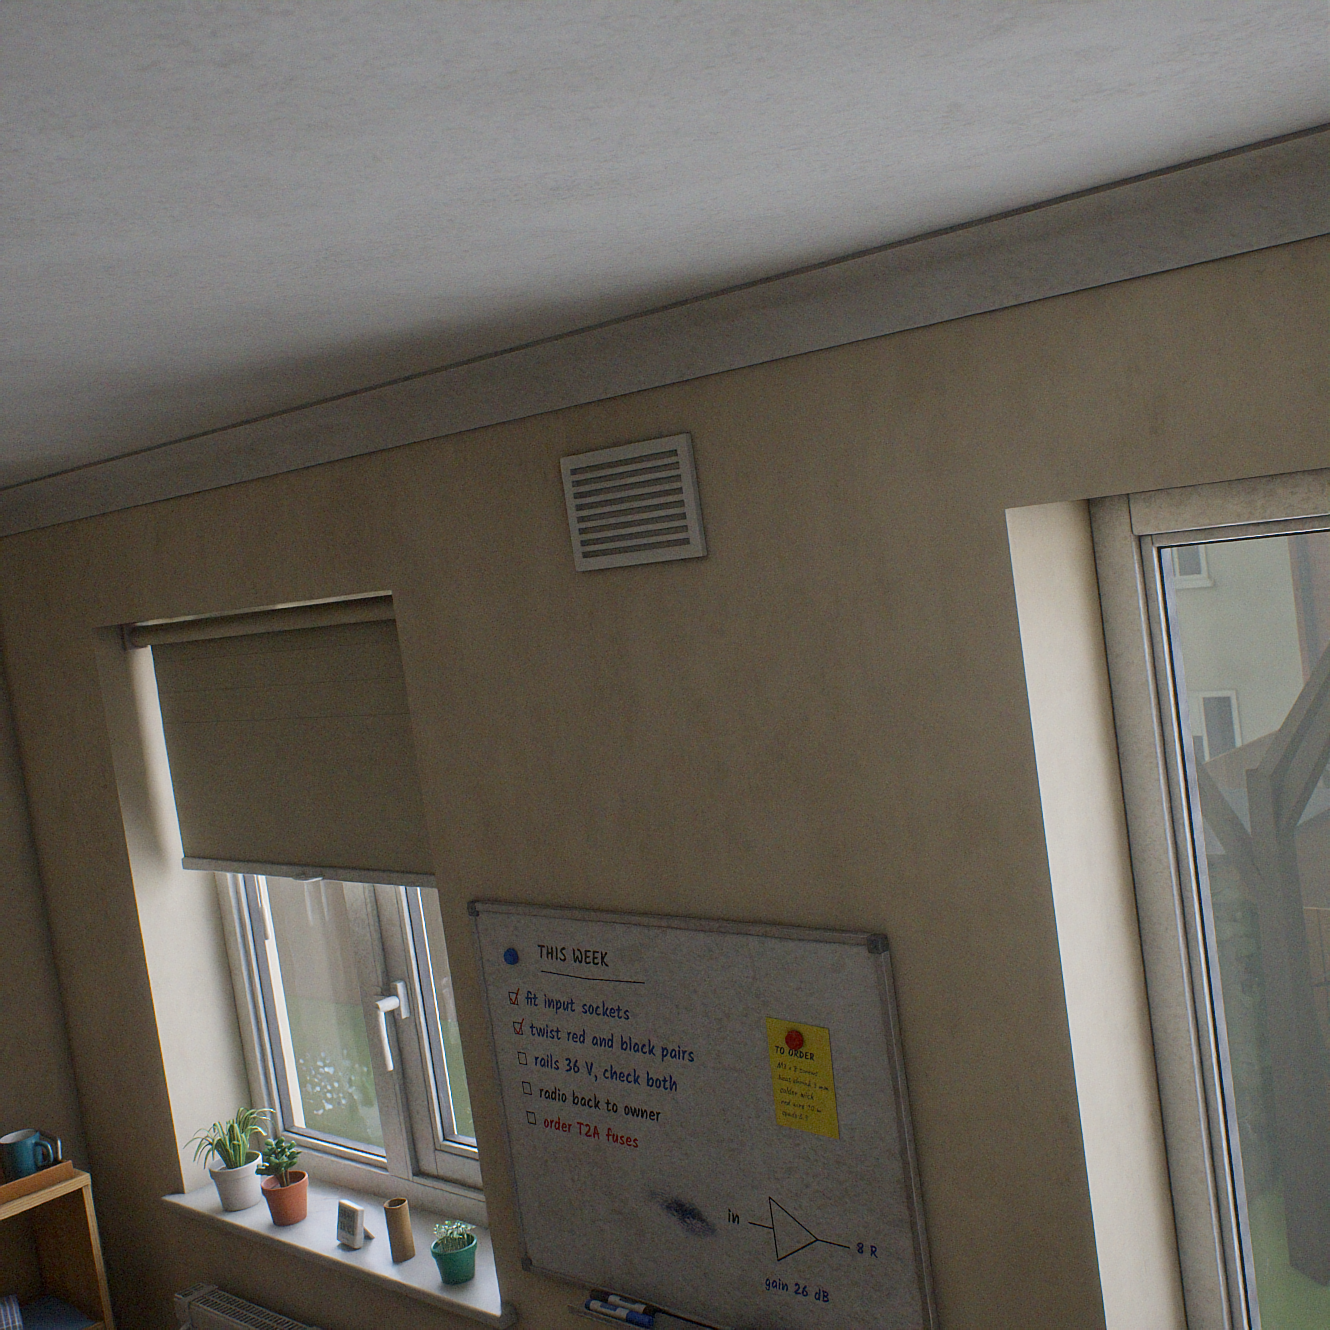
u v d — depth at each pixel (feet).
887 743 6.494
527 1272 8.620
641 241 5.062
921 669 6.329
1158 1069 6.559
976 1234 6.562
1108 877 6.380
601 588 7.464
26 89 2.807
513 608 7.898
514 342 7.033
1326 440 5.148
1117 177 5.113
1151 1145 6.522
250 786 10.406
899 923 6.589
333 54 2.850
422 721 8.519
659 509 7.129
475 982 8.548
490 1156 8.687
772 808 6.959
